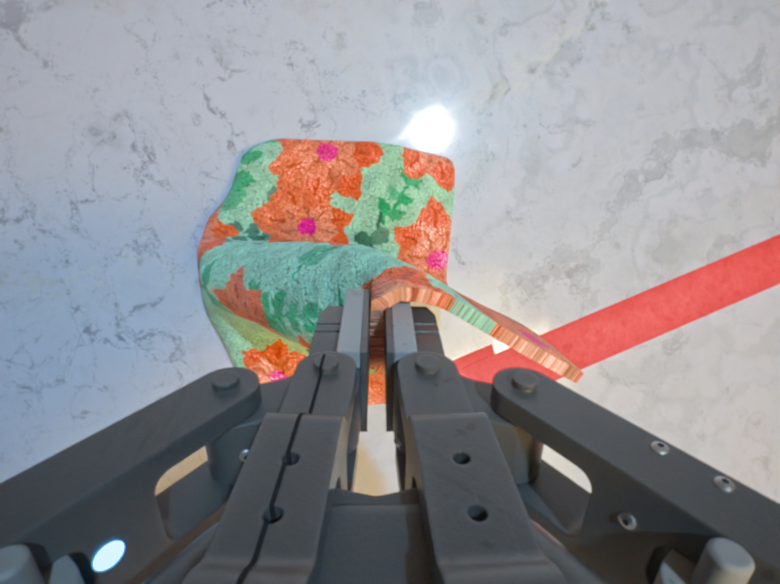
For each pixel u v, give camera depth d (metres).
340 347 0.101
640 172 0.274
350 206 0.240
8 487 0.063
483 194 0.266
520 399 0.084
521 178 0.267
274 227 0.242
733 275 0.283
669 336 0.281
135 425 0.075
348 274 0.145
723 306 0.283
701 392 0.285
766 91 0.279
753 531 0.059
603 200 0.273
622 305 0.277
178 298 0.252
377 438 0.267
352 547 0.057
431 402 0.082
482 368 0.270
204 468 0.093
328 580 0.053
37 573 0.056
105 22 0.242
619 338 0.278
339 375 0.089
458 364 0.269
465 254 0.266
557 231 0.271
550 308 0.273
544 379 0.089
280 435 0.067
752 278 0.284
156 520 0.073
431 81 0.259
